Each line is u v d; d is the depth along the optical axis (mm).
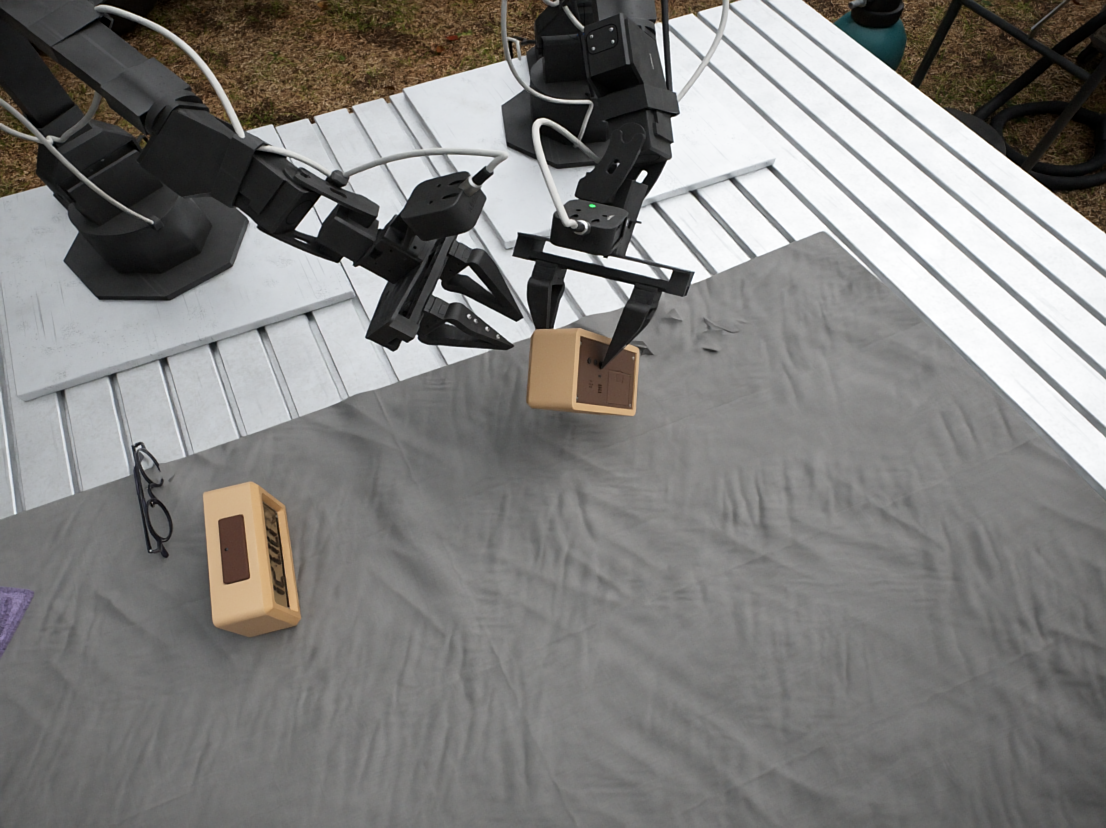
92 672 644
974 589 653
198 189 519
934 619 641
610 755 594
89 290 865
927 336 801
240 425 788
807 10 1136
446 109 1019
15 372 805
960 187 921
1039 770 576
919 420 746
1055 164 1919
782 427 748
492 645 643
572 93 901
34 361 812
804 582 662
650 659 632
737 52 1099
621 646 639
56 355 816
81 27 504
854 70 1055
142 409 790
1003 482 707
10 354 837
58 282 874
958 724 596
